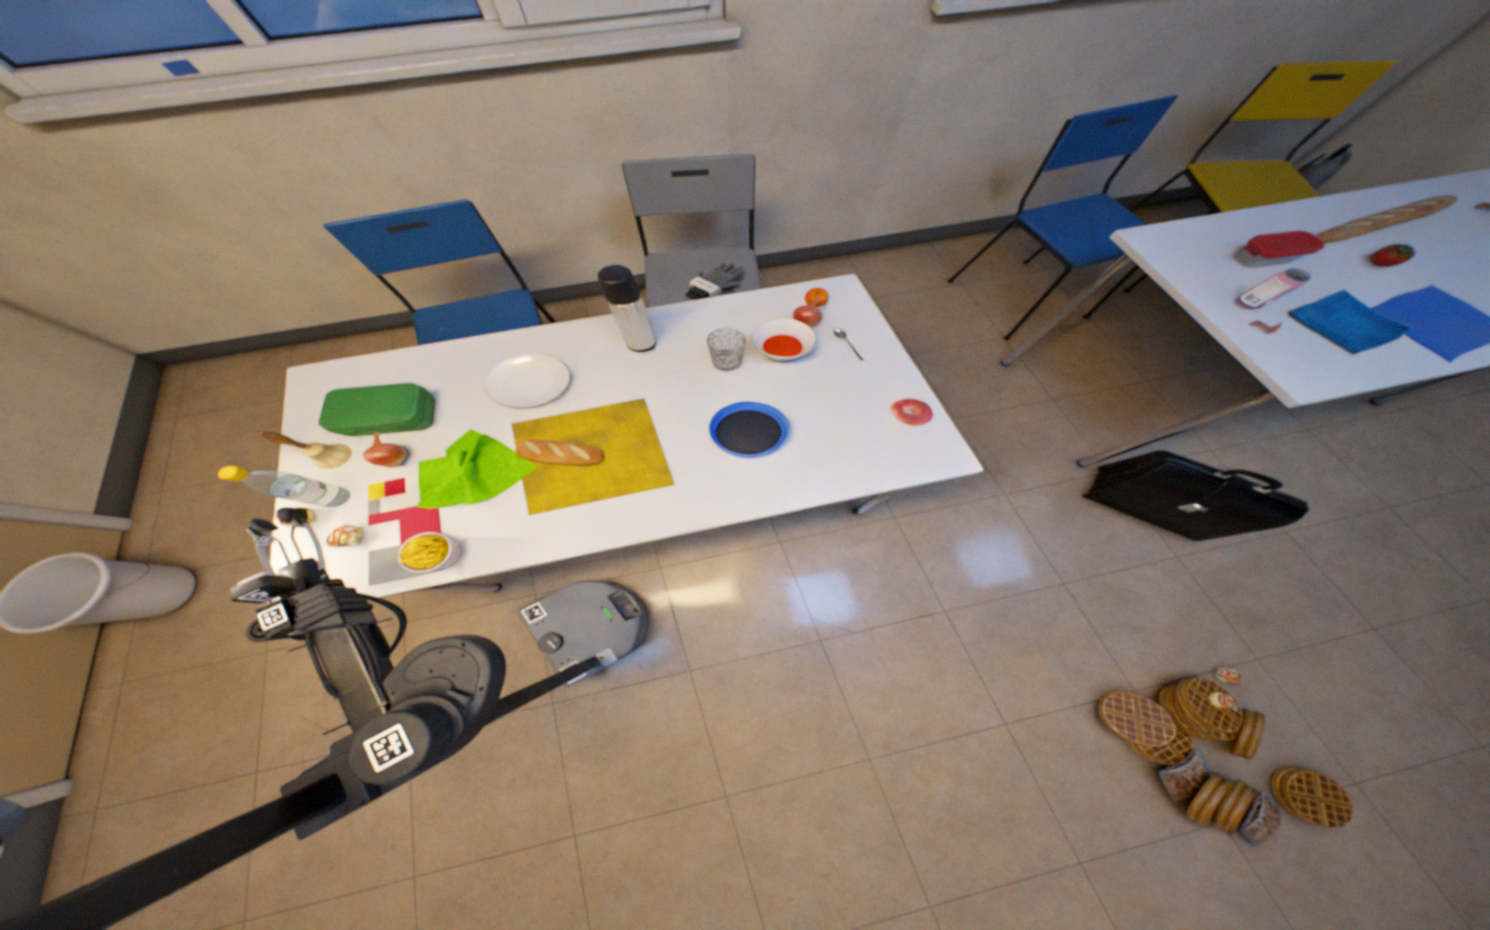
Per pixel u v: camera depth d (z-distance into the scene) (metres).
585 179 1.575
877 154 1.729
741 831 1.267
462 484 0.937
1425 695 1.396
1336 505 1.663
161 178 1.299
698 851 1.249
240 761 1.349
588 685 1.429
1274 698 1.396
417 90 1.227
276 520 0.930
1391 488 1.689
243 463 1.778
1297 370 1.068
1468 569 1.559
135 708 1.412
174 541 1.644
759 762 1.336
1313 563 1.572
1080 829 1.262
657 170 1.344
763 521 1.656
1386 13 1.615
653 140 1.495
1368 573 1.556
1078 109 1.726
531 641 1.486
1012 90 1.594
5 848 1.191
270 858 1.250
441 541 0.863
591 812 1.288
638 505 0.937
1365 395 1.866
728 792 1.306
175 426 1.854
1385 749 1.336
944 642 1.473
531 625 1.360
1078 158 1.547
